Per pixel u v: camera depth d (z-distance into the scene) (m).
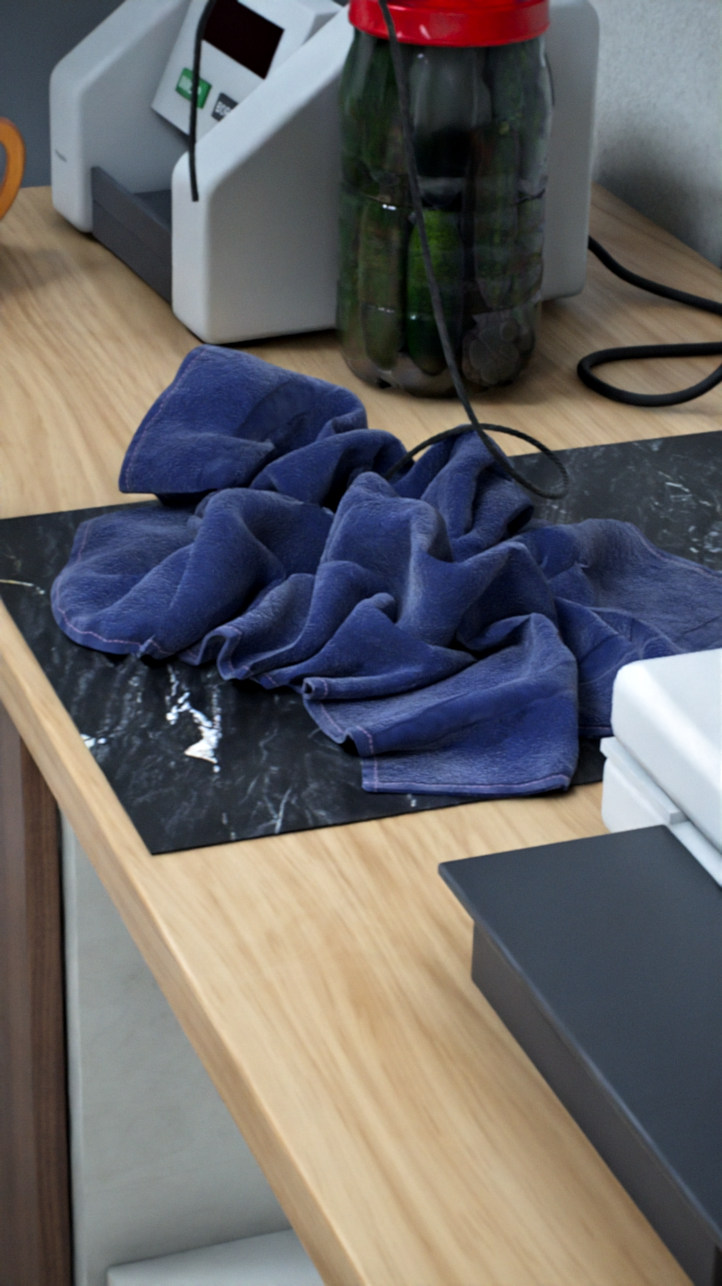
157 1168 1.507
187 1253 1.535
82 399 1.583
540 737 1.214
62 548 1.402
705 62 1.823
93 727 1.238
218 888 1.125
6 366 1.625
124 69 1.783
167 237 1.693
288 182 1.620
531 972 1.007
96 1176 1.495
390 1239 0.932
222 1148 1.517
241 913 1.109
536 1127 0.989
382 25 1.507
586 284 1.775
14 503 1.454
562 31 1.652
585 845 1.086
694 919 1.041
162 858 1.144
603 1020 0.981
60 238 1.830
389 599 1.285
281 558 1.345
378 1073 1.015
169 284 1.703
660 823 1.111
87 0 2.098
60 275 1.766
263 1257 1.534
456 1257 0.924
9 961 1.493
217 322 1.638
